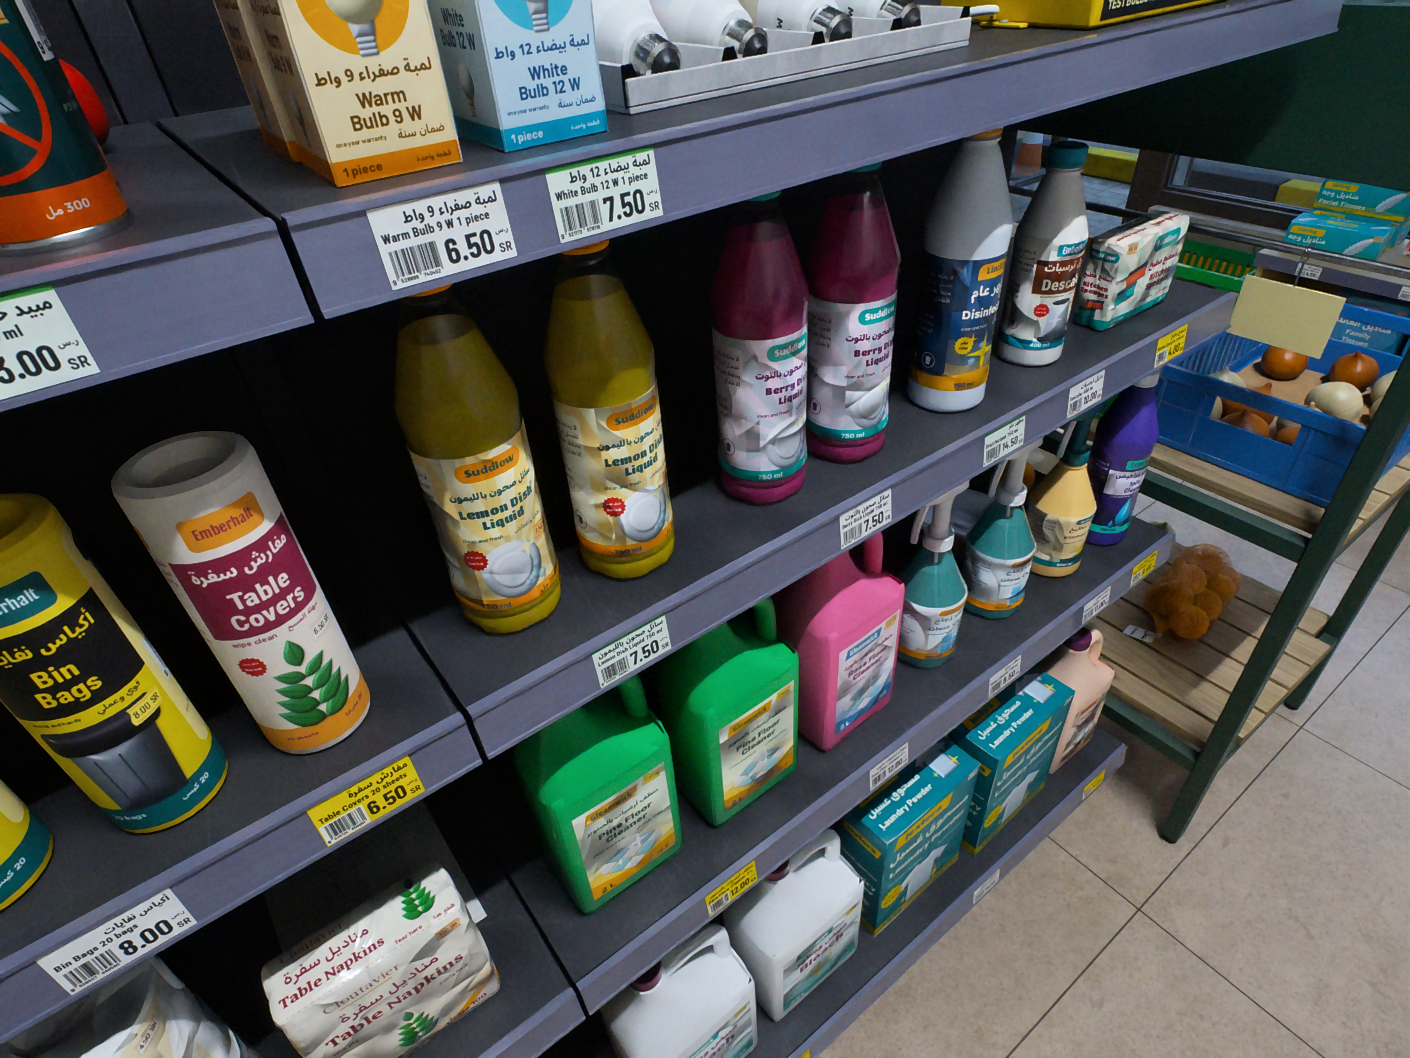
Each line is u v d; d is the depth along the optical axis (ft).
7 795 1.406
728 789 2.609
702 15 1.688
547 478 2.404
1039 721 3.783
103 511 2.085
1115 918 4.445
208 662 1.868
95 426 1.987
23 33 0.946
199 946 2.509
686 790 2.747
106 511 2.089
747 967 3.485
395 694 1.756
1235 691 3.992
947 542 2.930
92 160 1.041
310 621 1.500
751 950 3.328
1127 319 3.044
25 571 1.177
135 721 1.380
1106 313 2.916
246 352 2.116
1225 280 4.622
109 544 2.130
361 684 1.682
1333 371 4.244
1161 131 3.248
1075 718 4.178
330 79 1.127
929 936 3.851
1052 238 2.514
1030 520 3.548
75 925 1.372
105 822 1.540
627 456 1.788
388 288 1.176
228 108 1.856
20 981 1.343
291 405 2.248
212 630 1.412
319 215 1.085
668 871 2.616
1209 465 3.844
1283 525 7.025
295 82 1.144
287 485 2.345
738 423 2.081
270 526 1.382
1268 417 3.846
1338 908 4.419
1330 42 2.723
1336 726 5.354
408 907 2.056
